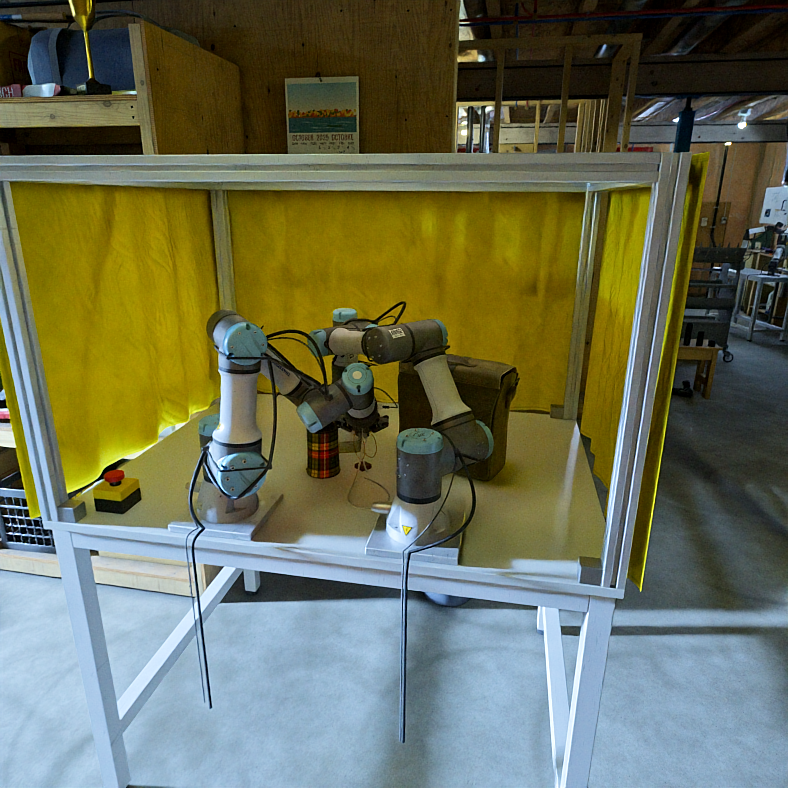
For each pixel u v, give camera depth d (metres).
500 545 1.169
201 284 1.867
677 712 1.780
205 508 1.208
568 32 4.151
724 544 2.660
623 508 1.001
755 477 3.315
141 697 1.558
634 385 0.925
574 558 1.129
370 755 1.633
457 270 1.826
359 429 1.365
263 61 2.170
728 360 5.707
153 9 2.189
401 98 2.117
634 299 1.255
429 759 1.623
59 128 2.359
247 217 1.913
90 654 1.356
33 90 1.828
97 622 1.361
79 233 1.335
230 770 1.586
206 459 1.129
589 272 1.703
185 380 1.796
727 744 1.676
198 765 1.600
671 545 2.649
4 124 1.808
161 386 1.712
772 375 5.295
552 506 1.321
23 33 2.141
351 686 1.864
